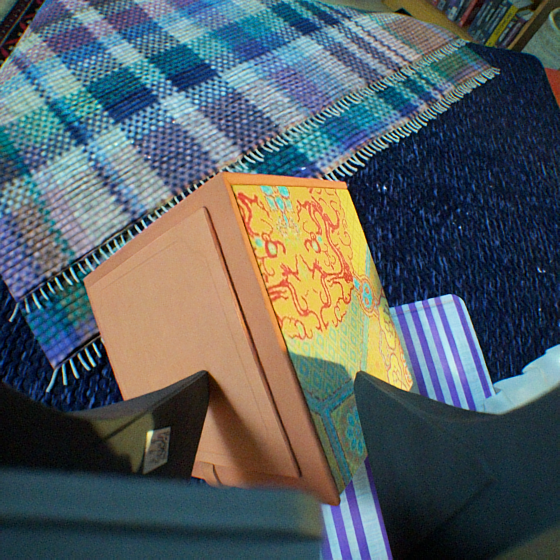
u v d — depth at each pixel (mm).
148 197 360
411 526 79
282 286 127
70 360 296
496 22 1335
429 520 69
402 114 466
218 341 130
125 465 66
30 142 371
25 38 453
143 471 74
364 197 411
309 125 436
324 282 151
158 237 143
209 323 132
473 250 405
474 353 352
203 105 422
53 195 349
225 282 122
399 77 495
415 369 338
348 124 443
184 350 146
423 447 74
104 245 337
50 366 296
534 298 392
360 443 138
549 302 393
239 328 122
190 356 144
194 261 130
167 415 91
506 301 385
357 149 428
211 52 464
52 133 380
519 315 380
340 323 152
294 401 117
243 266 119
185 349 145
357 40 520
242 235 118
